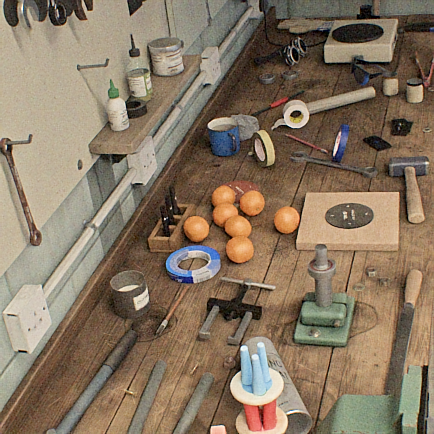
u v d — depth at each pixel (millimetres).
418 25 2939
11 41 1356
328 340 1511
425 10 3375
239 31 2785
